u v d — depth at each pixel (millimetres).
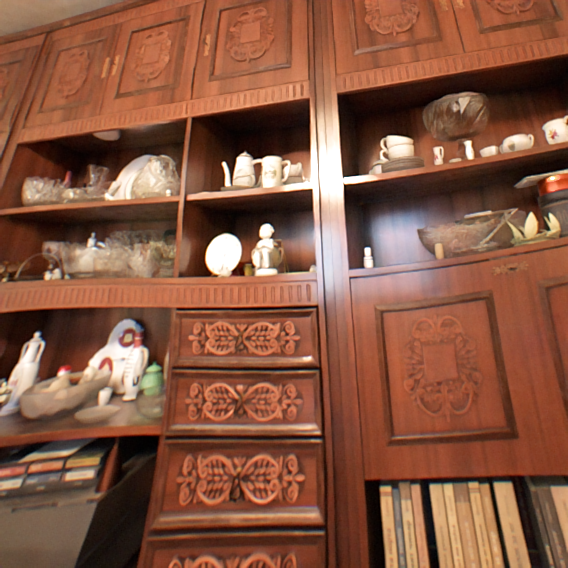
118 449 913
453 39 1234
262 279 993
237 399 838
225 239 1194
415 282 926
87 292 1050
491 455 724
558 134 1089
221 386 872
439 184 1225
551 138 1104
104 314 1344
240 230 1422
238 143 1598
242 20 1430
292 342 895
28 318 1311
